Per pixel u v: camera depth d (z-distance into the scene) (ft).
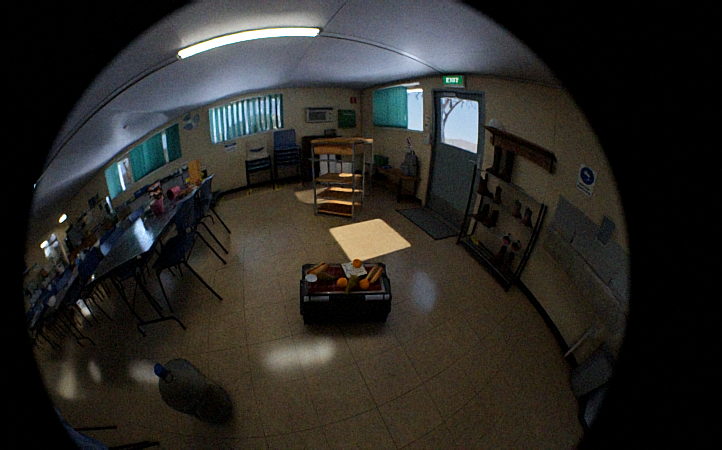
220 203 10.707
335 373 3.281
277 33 1.627
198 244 6.955
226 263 5.826
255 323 4.141
